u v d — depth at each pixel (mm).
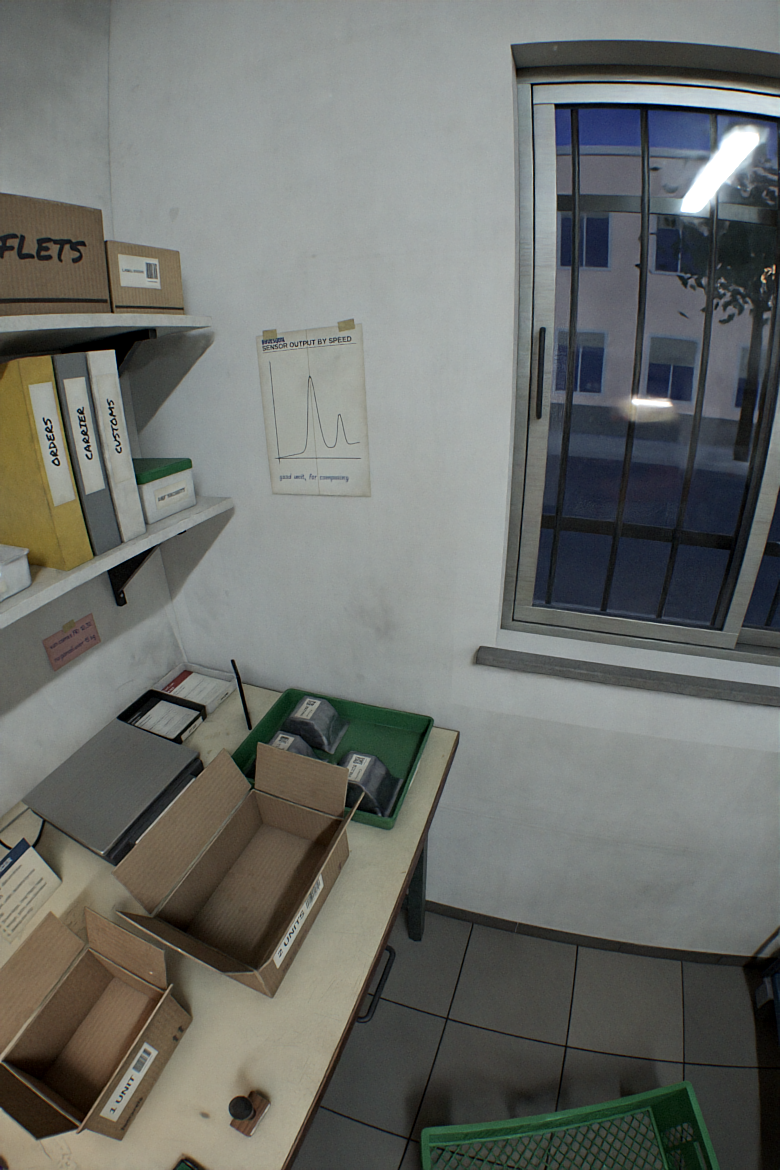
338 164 626
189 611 1156
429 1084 923
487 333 679
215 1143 340
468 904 1316
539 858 1125
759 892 945
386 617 962
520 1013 1080
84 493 615
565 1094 865
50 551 602
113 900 614
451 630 924
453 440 769
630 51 443
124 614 1016
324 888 629
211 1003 493
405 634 964
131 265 617
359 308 723
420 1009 1112
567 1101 848
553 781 1000
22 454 543
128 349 704
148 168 709
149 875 535
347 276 705
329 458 853
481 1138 785
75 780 770
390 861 702
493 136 545
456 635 925
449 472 795
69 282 517
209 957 443
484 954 1253
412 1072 953
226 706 1053
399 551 889
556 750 962
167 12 548
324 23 515
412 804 805
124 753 841
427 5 467
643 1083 853
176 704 1045
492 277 640
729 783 853
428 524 847
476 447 761
